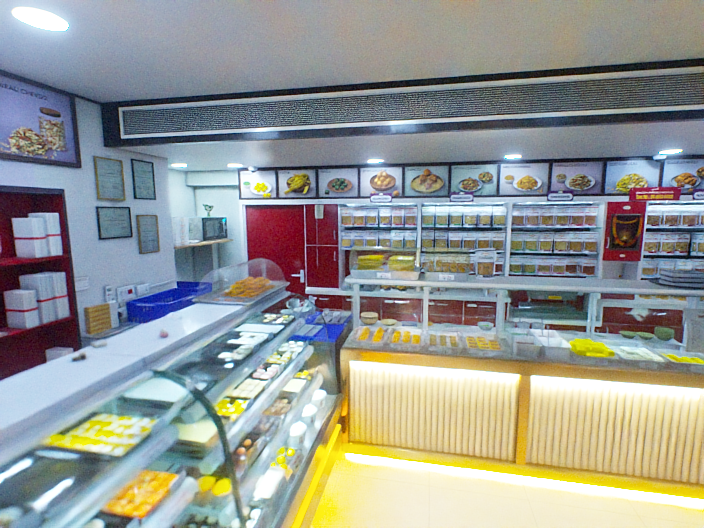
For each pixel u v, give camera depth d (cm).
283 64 208.7
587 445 229.5
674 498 221.5
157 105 270.0
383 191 405.2
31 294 215.6
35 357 237.2
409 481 236.1
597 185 362.5
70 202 258.9
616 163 356.6
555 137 261.1
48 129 241.7
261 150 311.8
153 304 300.1
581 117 217.1
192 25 164.9
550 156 351.1
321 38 177.6
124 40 179.0
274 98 251.8
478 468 242.3
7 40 178.6
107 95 262.7
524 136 257.2
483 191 384.4
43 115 238.4
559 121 219.7
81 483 93.8
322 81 236.0
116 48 187.7
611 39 179.6
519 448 235.0
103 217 284.7
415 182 397.1
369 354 246.9
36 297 221.4
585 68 213.4
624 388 220.8
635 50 192.0
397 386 249.5
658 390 217.9
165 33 172.2
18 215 225.4
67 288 238.9
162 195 347.9
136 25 164.7
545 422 232.9
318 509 214.1
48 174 243.6
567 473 231.0
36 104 234.0
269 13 155.1
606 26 167.0
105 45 184.3
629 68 209.1
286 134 254.3
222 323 171.4
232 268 487.5
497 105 225.9
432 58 201.2
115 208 295.4
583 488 229.7
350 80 234.4
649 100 208.9
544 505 216.5
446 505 216.7
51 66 210.5
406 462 254.1
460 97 228.4
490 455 242.9
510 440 239.1
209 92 256.9
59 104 248.5
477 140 271.1
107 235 288.6
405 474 242.5
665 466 222.6
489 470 244.6
